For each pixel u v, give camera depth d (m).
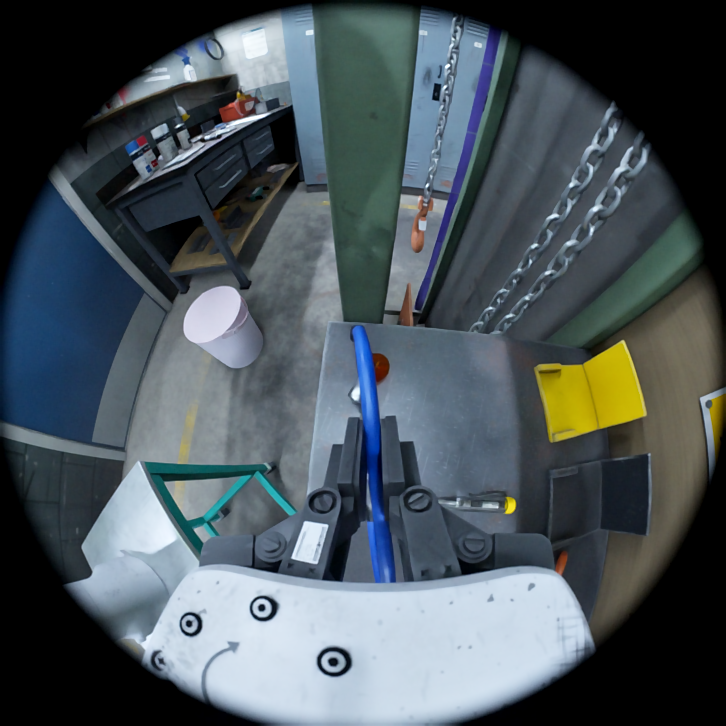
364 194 0.101
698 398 0.058
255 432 1.025
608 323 0.161
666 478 0.077
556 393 0.184
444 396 0.191
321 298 1.318
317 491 0.069
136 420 1.019
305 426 1.040
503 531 0.144
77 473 0.559
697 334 0.059
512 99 0.229
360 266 0.152
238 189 1.572
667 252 0.071
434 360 0.204
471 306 0.639
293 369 1.148
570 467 0.150
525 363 0.203
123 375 0.962
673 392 0.087
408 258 1.454
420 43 0.512
